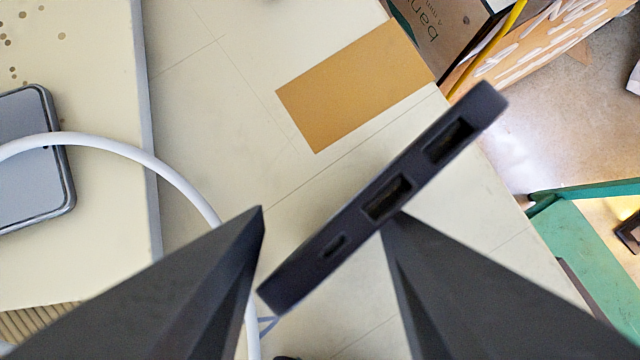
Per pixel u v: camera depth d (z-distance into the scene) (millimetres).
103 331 56
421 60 237
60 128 216
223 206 234
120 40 223
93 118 217
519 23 341
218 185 235
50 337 54
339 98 237
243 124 238
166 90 242
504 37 360
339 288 227
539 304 58
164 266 74
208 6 246
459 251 76
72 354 51
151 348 52
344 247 86
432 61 402
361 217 86
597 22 717
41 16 225
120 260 206
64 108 218
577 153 1016
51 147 204
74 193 204
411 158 87
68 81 220
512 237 225
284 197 233
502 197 228
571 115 1025
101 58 222
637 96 1023
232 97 240
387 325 224
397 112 235
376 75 237
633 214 996
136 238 208
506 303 59
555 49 762
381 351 223
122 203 210
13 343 228
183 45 244
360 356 223
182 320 61
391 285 226
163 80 243
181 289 66
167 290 66
